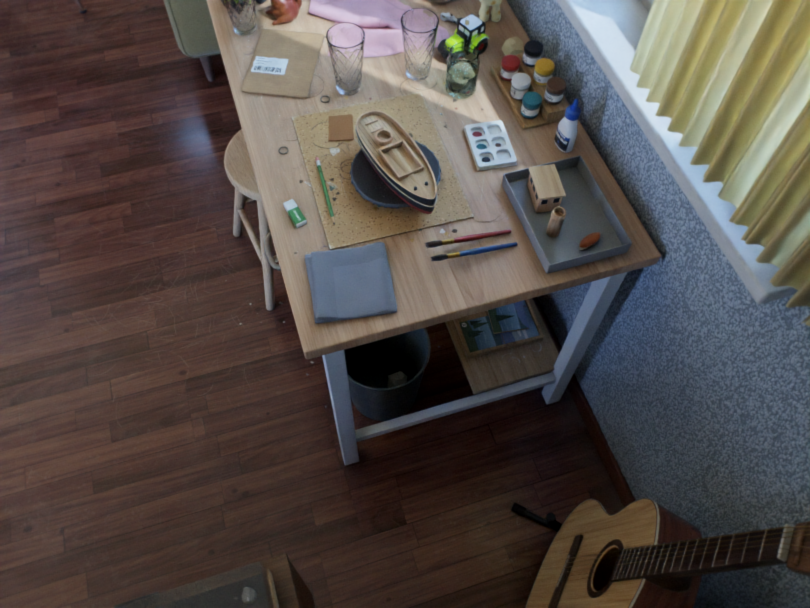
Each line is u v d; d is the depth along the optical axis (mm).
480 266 1311
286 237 1339
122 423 1935
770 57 913
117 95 2573
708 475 1409
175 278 2176
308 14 1668
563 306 1907
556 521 1653
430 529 1802
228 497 1837
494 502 1839
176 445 1906
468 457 1900
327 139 1463
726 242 1070
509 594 1726
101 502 1826
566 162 1415
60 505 1820
